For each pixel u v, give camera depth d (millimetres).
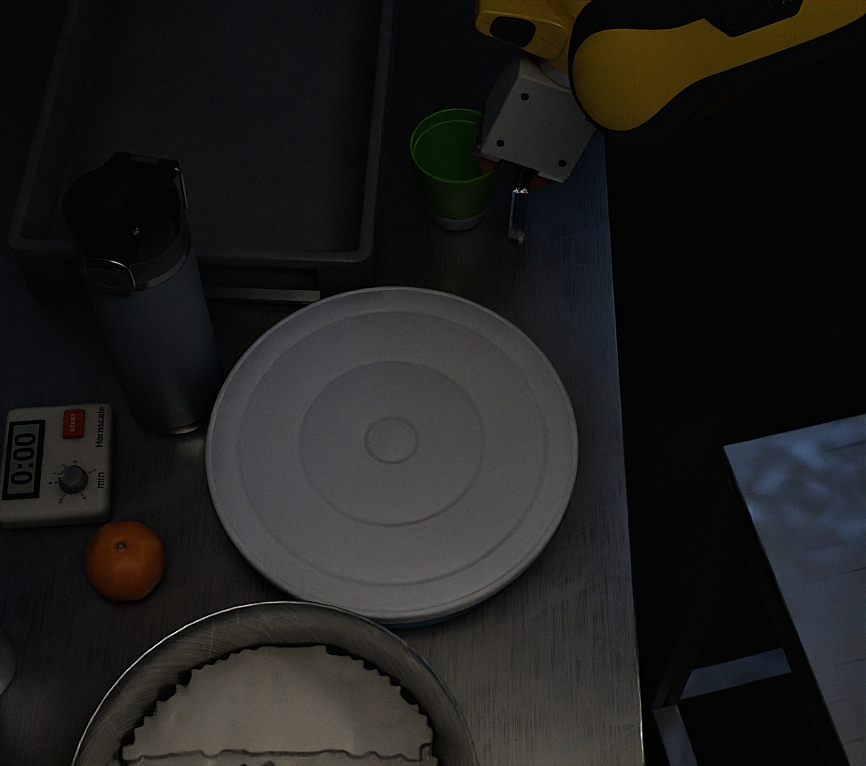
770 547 1228
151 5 1360
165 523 1080
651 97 863
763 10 798
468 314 1098
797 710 1927
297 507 1011
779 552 1225
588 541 1071
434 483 1021
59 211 1228
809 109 2501
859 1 764
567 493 1016
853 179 2417
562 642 1029
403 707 931
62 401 1137
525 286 1196
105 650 1026
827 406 2180
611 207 2386
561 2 987
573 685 1012
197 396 1080
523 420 1048
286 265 1131
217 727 926
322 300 1106
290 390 1062
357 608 971
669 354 2231
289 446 1037
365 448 1036
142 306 963
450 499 1014
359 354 1079
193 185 1243
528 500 1013
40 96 1311
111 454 1094
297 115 1286
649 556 2048
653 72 854
